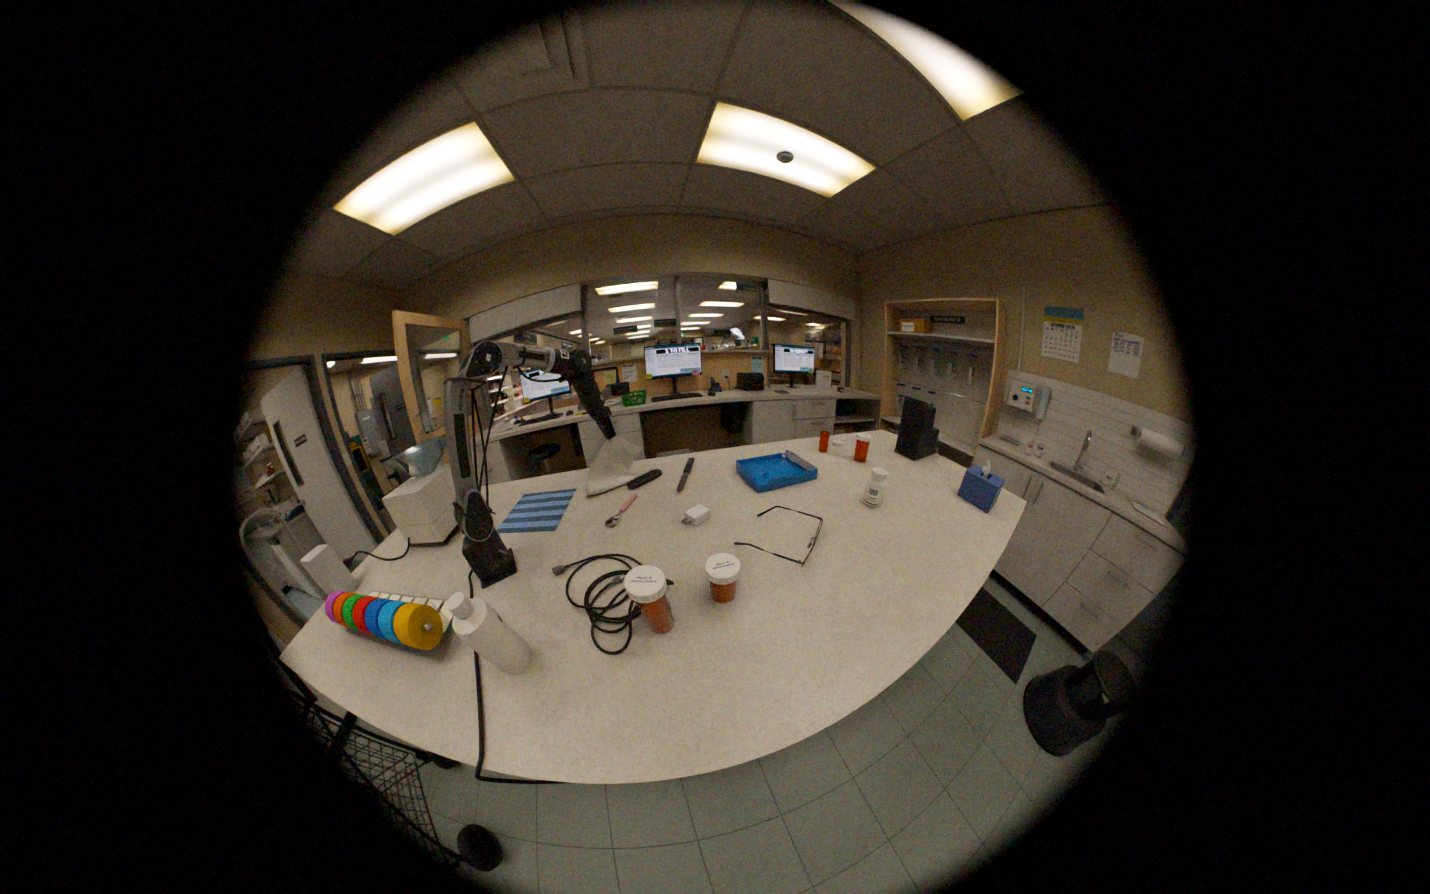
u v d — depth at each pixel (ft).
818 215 4.499
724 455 2.726
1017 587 2.160
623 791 1.038
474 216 2.002
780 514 1.698
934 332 4.956
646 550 1.410
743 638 0.872
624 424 5.869
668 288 13.274
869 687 0.550
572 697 0.552
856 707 0.493
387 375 3.513
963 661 1.809
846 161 2.013
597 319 18.966
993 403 3.483
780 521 1.625
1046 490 1.783
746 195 3.960
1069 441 1.645
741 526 1.604
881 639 0.729
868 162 1.824
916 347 5.296
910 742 1.146
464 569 1.021
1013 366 2.806
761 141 1.929
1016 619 1.800
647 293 13.794
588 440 5.746
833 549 1.322
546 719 0.435
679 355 6.905
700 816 0.840
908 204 2.638
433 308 3.412
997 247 1.813
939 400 5.532
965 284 3.257
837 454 2.651
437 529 1.109
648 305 17.240
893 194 2.522
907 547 1.208
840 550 1.305
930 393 5.375
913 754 0.979
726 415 7.469
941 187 1.565
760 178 3.170
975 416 4.333
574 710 0.504
